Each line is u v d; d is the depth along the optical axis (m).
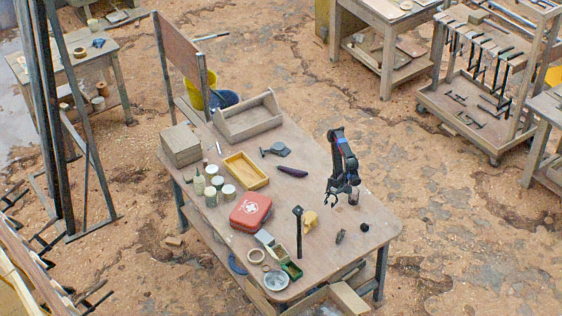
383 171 5.306
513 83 6.036
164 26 4.970
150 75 6.342
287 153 4.379
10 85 6.317
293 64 6.376
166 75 5.353
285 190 4.159
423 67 5.934
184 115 5.878
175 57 5.049
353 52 6.139
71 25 6.992
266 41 6.670
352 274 4.257
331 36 6.167
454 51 5.121
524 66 4.705
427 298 4.444
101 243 4.878
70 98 5.730
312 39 6.630
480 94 5.635
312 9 7.062
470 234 4.816
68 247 4.851
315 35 6.683
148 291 4.574
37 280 3.800
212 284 4.594
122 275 4.679
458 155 5.401
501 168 5.277
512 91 5.955
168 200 5.170
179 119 5.840
